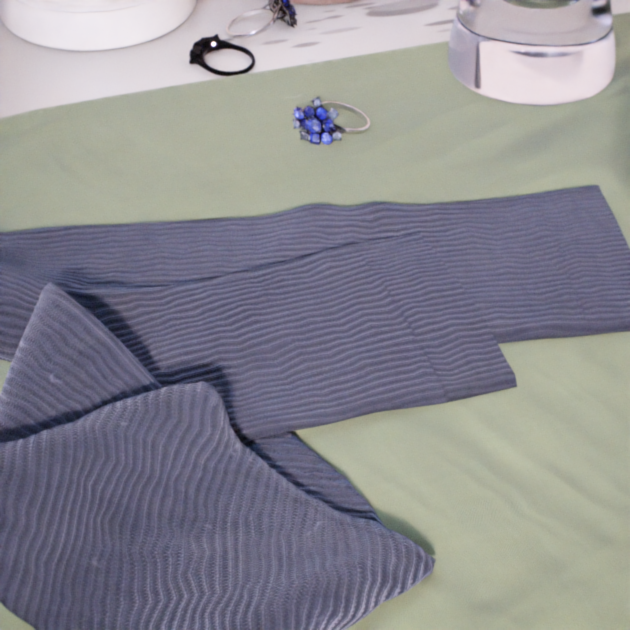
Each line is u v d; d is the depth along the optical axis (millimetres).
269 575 357
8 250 467
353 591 352
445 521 388
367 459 406
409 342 431
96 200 497
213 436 385
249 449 390
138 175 508
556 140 525
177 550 368
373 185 503
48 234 476
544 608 364
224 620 345
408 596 368
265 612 344
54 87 555
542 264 464
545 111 539
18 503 357
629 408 421
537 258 466
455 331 435
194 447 383
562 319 444
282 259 466
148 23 575
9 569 351
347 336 433
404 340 432
